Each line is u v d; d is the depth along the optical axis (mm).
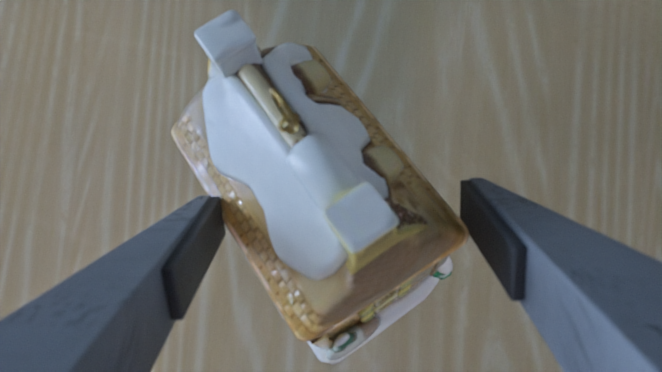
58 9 239
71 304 61
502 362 201
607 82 209
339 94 106
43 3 240
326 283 85
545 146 209
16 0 242
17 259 227
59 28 238
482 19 218
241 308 214
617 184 204
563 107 210
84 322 57
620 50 210
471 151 212
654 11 211
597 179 205
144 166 226
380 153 89
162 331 72
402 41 220
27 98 235
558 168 207
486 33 217
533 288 70
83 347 52
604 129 207
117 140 228
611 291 55
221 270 217
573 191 206
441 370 203
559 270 61
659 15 210
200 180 106
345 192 78
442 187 211
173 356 214
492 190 92
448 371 202
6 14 242
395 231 77
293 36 226
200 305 216
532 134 210
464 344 203
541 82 212
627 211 203
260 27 228
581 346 56
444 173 212
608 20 212
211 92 96
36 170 231
